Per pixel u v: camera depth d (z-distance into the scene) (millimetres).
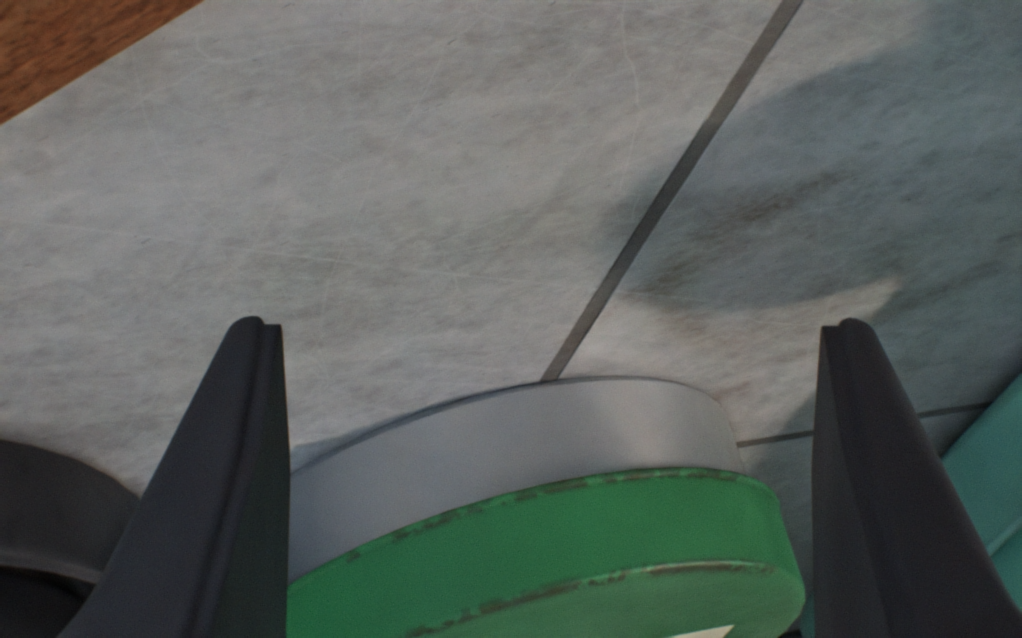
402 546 445
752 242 431
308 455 462
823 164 410
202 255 379
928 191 432
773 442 526
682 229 418
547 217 400
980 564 137
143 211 362
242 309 400
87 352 398
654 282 435
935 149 417
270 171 362
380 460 455
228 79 336
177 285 386
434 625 439
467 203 388
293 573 462
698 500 457
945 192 434
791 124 394
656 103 375
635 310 443
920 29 377
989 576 137
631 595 451
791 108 389
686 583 453
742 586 465
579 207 400
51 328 387
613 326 447
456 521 444
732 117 386
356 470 457
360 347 425
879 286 464
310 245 386
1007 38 388
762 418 511
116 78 328
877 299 470
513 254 409
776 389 498
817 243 439
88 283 377
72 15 287
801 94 386
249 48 330
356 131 358
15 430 417
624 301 438
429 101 356
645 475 452
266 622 152
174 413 428
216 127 346
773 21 363
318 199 373
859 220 435
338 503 457
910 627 134
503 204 392
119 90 331
